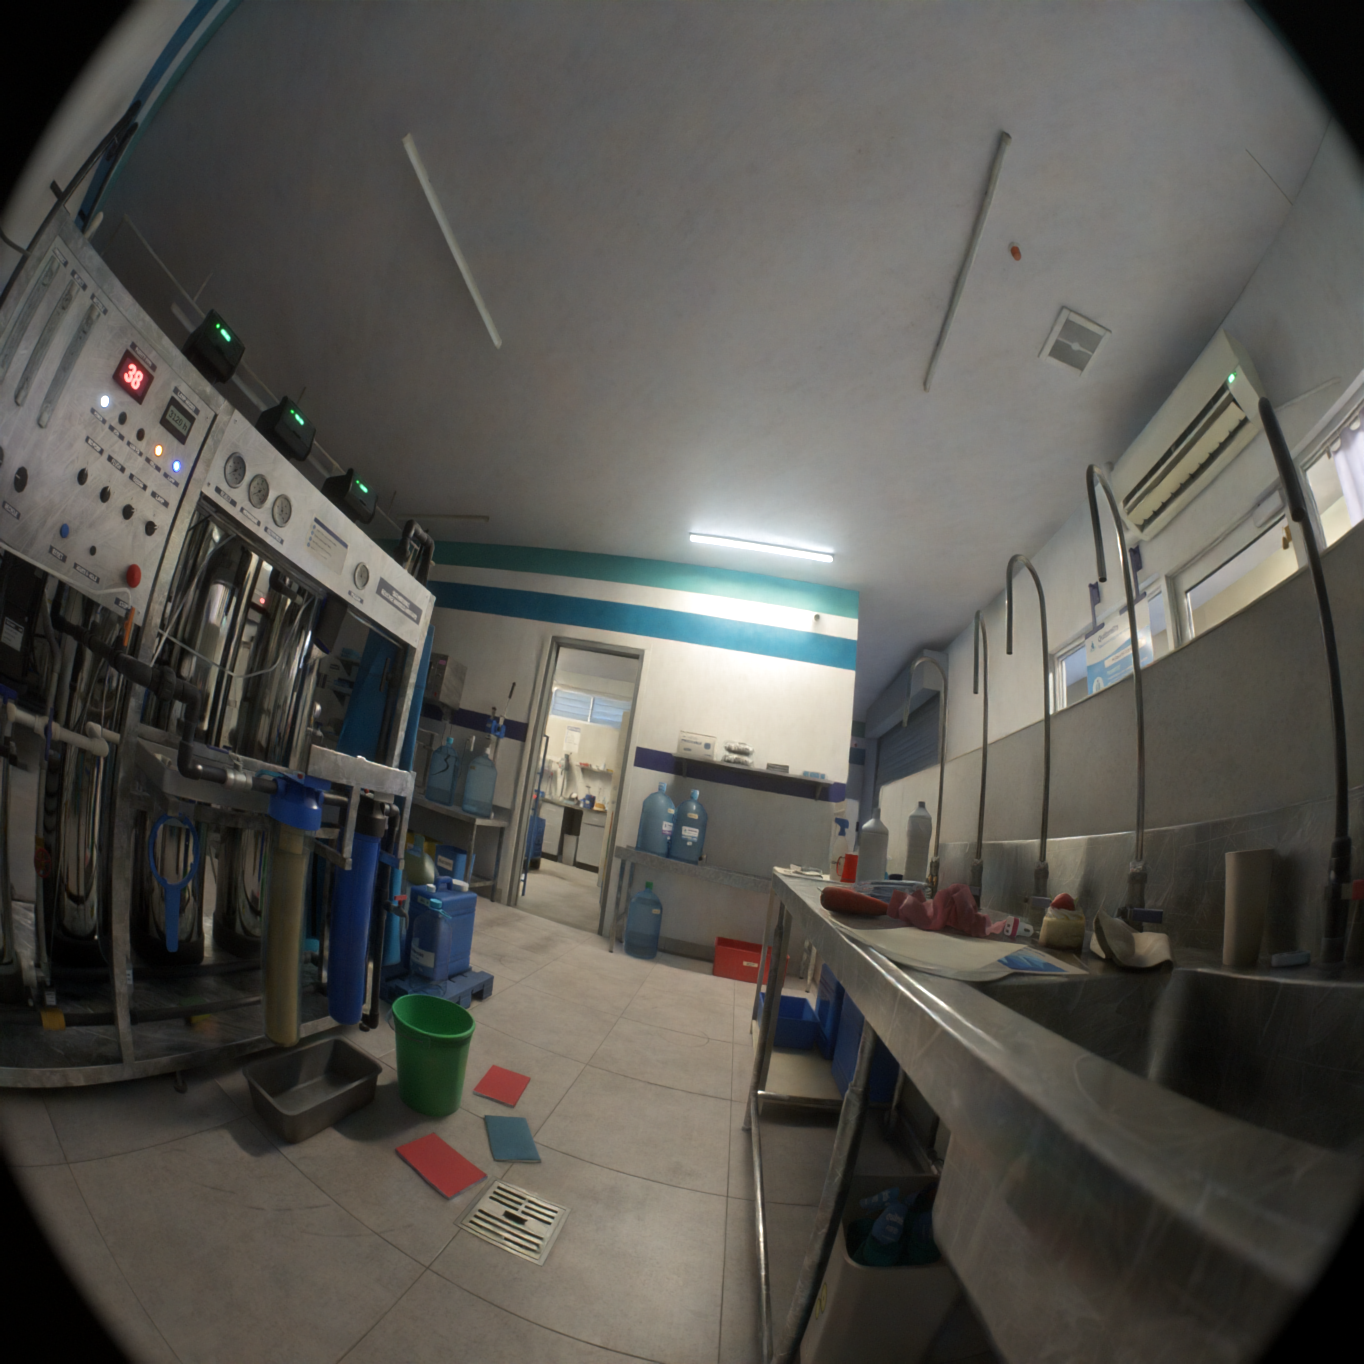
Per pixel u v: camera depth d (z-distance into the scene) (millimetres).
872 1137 1385
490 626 4556
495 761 4177
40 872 291
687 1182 1094
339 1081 977
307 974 1294
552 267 1926
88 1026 297
